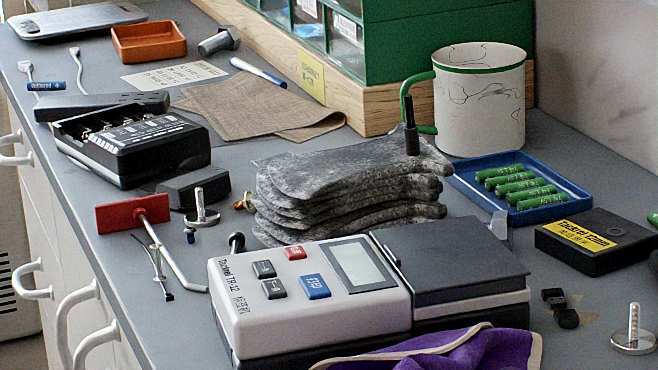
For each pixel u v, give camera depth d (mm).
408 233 923
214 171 1128
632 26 1122
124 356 1134
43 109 1337
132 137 1174
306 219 987
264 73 1441
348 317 830
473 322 855
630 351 834
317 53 1359
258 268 875
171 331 903
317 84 1356
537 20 1282
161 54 1549
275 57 1485
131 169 1152
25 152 1679
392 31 1229
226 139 1264
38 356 2662
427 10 1235
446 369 758
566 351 845
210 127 1305
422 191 1016
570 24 1222
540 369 825
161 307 939
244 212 1097
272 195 993
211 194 1114
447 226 931
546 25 1266
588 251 943
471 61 1229
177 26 1704
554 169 1148
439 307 844
